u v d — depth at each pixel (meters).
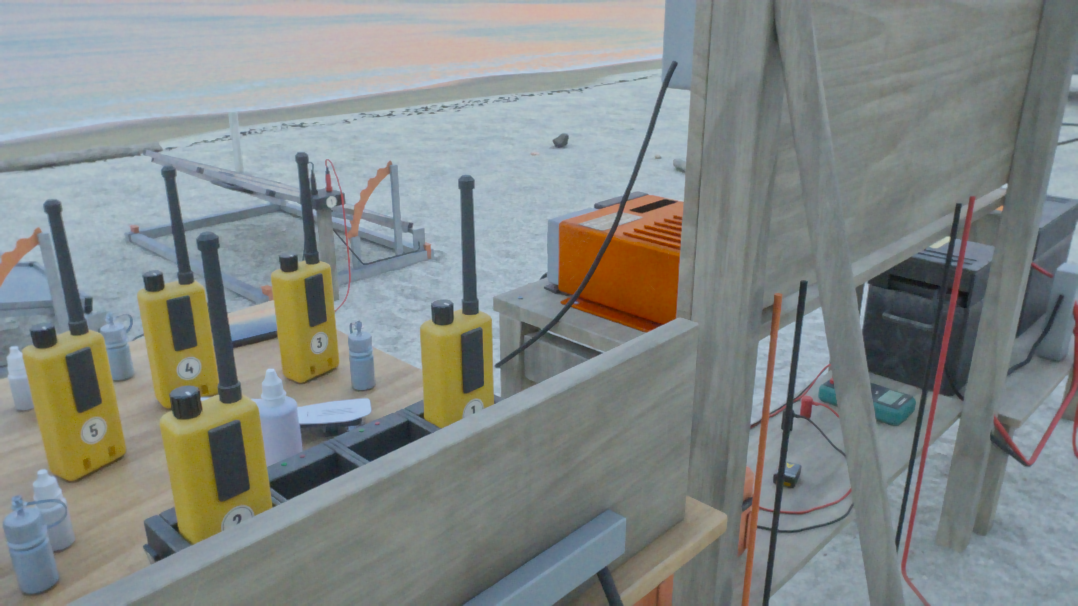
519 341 1.095
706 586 0.983
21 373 0.856
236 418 0.574
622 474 0.613
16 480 0.751
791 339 2.868
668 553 0.658
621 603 0.599
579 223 1.063
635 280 1.013
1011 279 1.613
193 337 0.856
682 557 0.665
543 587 0.547
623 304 1.037
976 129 1.381
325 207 3.011
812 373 2.631
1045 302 2.239
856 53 1.013
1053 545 1.856
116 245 3.819
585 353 1.042
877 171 1.144
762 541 1.355
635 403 0.601
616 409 0.586
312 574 0.428
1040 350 2.022
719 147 0.817
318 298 0.903
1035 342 1.985
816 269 0.792
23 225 4.116
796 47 0.747
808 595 1.710
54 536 0.655
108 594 0.364
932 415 1.560
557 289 1.114
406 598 0.483
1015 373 1.947
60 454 0.735
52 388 0.712
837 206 0.771
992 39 1.329
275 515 0.415
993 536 1.880
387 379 0.933
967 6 1.222
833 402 1.762
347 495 0.432
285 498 0.664
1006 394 1.852
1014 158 1.555
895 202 1.216
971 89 1.318
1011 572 1.774
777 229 0.984
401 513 0.462
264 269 3.525
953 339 1.802
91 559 0.652
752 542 1.123
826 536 1.367
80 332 0.735
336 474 0.695
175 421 0.559
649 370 0.604
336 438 0.707
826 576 1.763
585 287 1.073
